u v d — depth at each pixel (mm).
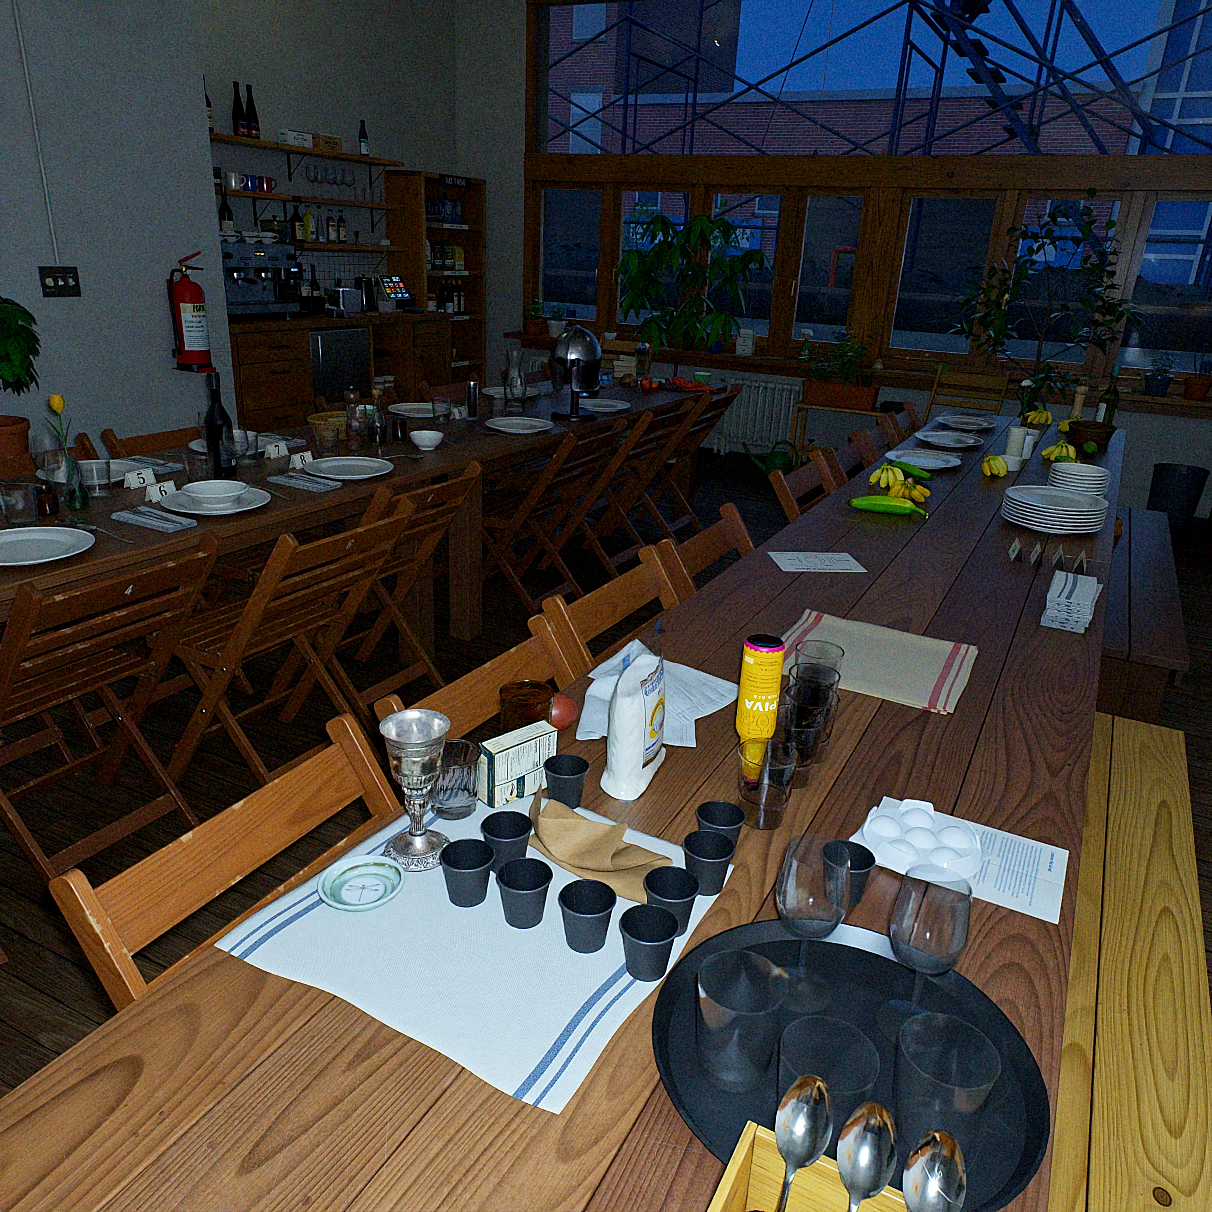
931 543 2571
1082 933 1580
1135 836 1857
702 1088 866
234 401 4783
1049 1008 989
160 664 2381
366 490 2851
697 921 1083
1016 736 1548
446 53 7493
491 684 1659
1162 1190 1155
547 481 3596
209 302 4541
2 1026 1868
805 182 6634
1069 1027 1386
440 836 1187
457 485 2939
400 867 1111
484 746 1255
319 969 986
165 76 4132
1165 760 2149
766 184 6757
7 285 3732
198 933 2126
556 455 3545
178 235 4330
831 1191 687
